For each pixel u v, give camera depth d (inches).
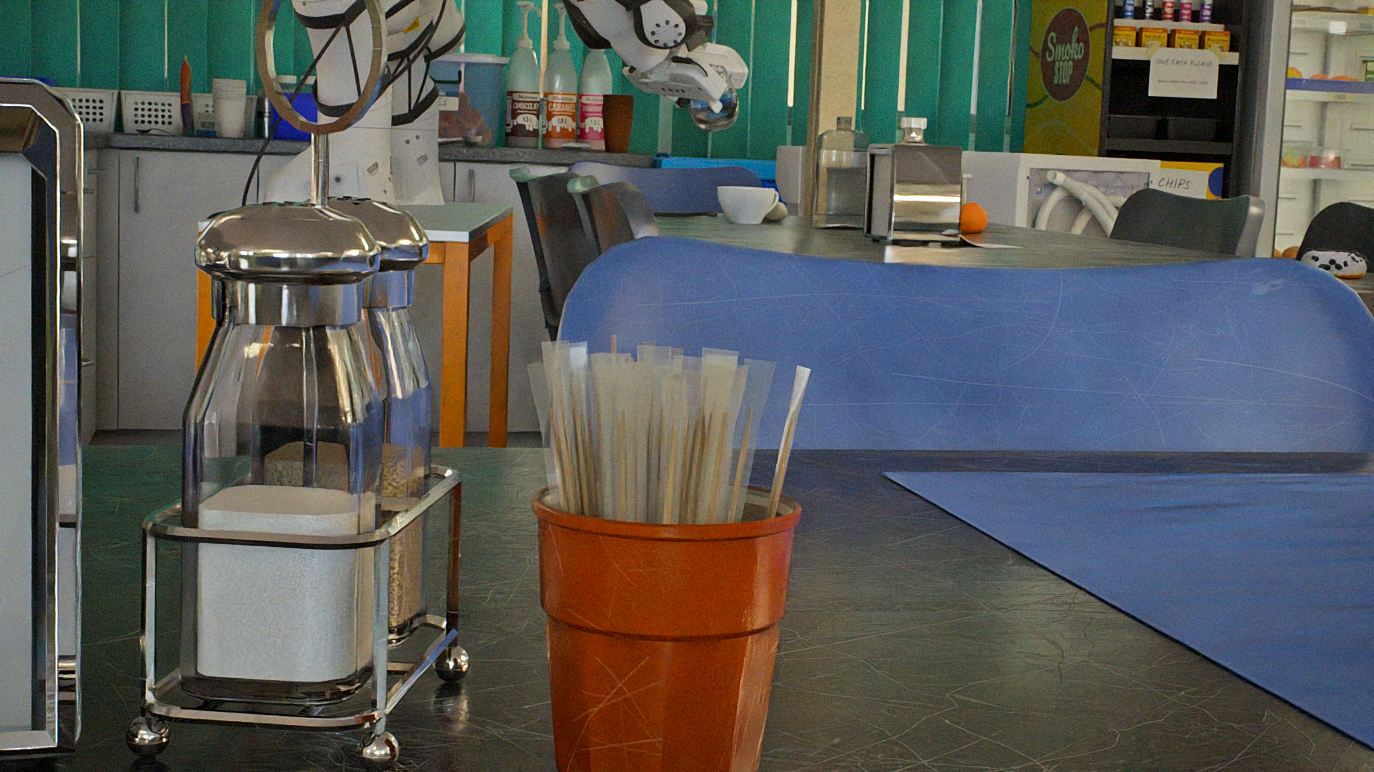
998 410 42.27
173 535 16.53
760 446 41.29
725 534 15.74
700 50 139.65
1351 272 98.47
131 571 24.29
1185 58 215.33
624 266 40.77
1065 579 26.00
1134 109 237.23
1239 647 22.59
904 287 42.38
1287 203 243.63
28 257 15.92
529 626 22.37
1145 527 29.72
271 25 17.91
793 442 41.49
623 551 15.75
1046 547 27.90
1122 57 213.82
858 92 235.45
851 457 35.50
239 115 195.28
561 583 16.16
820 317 41.96
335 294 16.79
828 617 23.37
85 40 215.02
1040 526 29.46
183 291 195.47
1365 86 223.32
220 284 16.75
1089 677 21.15
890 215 114.24
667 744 16.08
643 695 16.02
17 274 15.91
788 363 41.67
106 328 194.34
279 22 219.91
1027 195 165.29
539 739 18.21
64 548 16.17
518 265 202.31
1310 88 221.98
